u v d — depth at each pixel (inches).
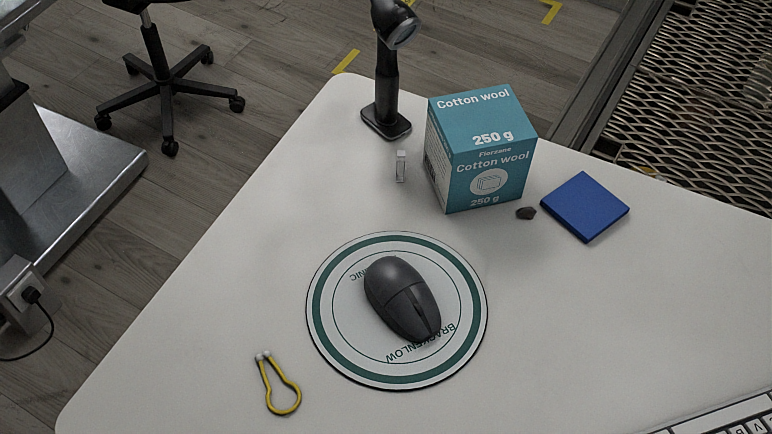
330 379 27.69
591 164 34.82
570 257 31.40
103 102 95.67
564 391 27.52
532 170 34.53
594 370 28.08
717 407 26.79
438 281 30.39
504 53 103.03
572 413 26.97
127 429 26.36
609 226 32.40
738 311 29.82
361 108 37.02
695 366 28.24
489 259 31.27
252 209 32.82
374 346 28.46
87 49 102.35
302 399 27.18
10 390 70.35
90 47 102.63
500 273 30.83
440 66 101.09
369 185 33.80
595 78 48.21
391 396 27.30
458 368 27.92
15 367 71.87
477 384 27.65
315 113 36.75
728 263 31.31
